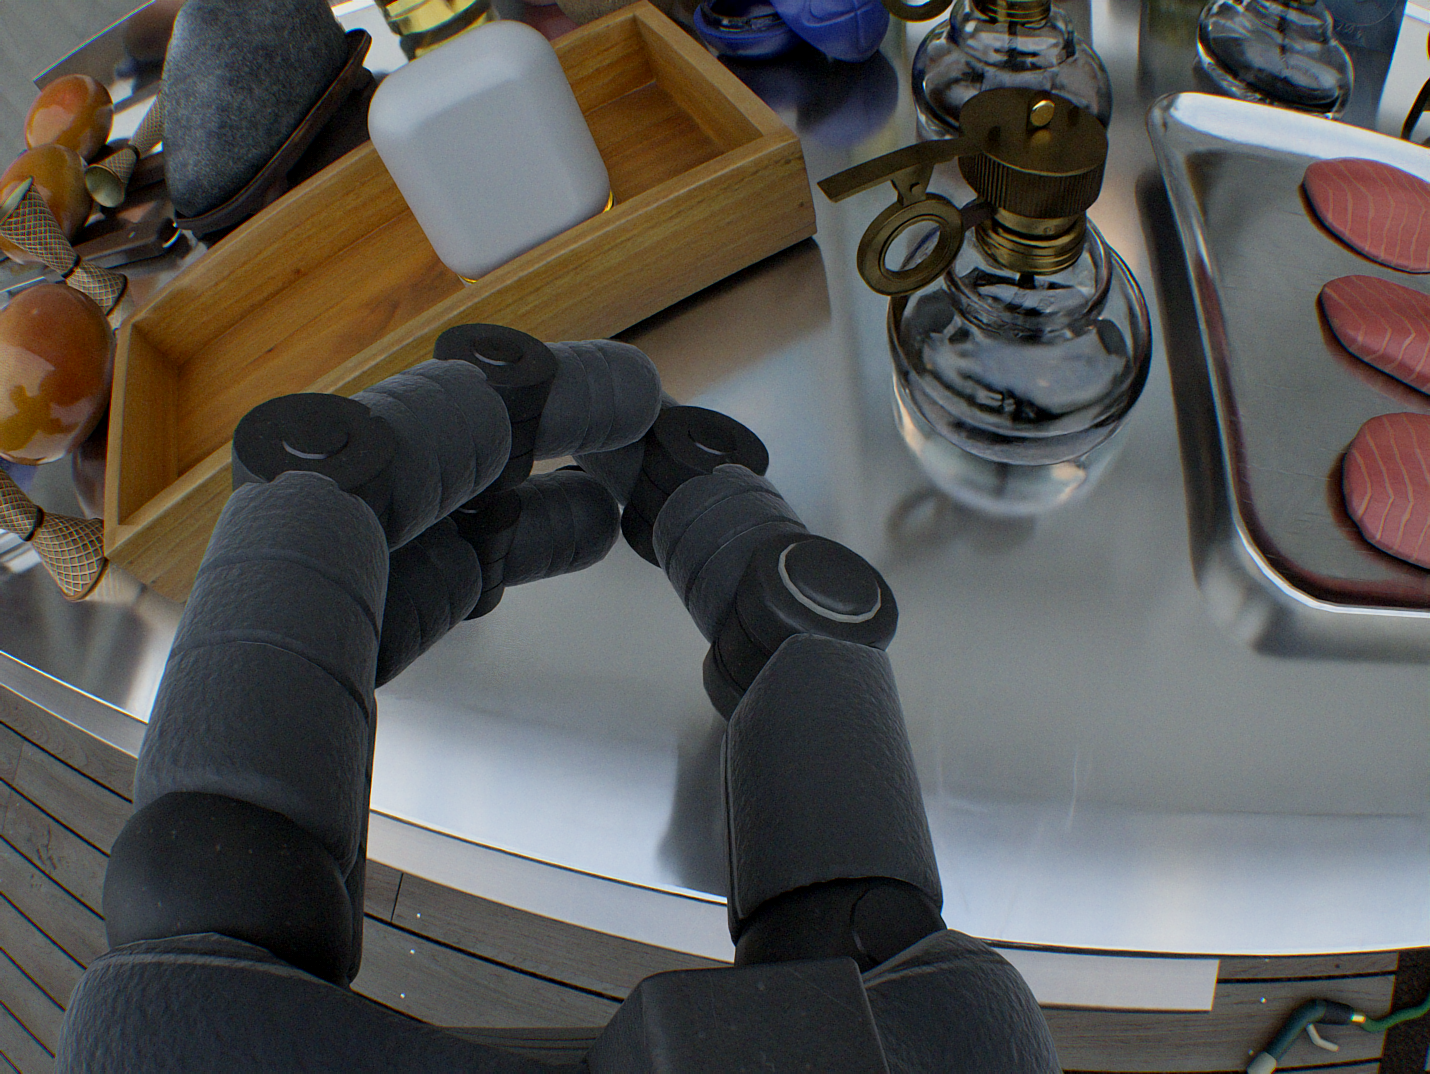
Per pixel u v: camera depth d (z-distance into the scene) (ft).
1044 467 0.829
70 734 4.831
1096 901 0.643
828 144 1.111
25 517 1.021
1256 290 0.827
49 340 1.096
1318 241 0.830
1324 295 0.783
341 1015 0.168
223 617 0.257
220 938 0.173
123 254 1.530
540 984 3.459
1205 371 0.822
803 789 0.348
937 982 0.235
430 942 3.657
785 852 0.330
